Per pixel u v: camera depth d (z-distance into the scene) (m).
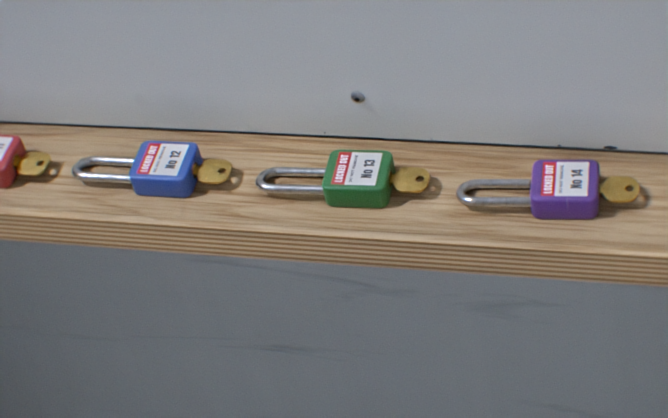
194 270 1.235
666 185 0.962
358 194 0.981
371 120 1.022
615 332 1.172
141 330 1.321
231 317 1.274
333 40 0.973
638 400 1.233
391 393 1.306
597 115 0.970
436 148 1.019
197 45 1.005
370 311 1.223
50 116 1.094
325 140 1.042
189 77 1.030
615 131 0.977
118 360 1.367
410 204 0.987
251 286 1.234
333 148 1.035
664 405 1.231
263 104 1.034
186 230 0.989
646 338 1.169
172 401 1.400
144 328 1.317
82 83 1.059
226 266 1.221
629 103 0.955
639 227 0.941
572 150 0.998
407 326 1.227
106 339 1.345
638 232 0.938
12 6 1.016
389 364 1.273
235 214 1.006
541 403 1.267
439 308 1.199
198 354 1.329
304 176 1.019
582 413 1.265
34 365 1.409
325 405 1.344
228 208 1.011
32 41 1.038
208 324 1.290
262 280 1.224
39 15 1.017
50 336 1.364
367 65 0.983
